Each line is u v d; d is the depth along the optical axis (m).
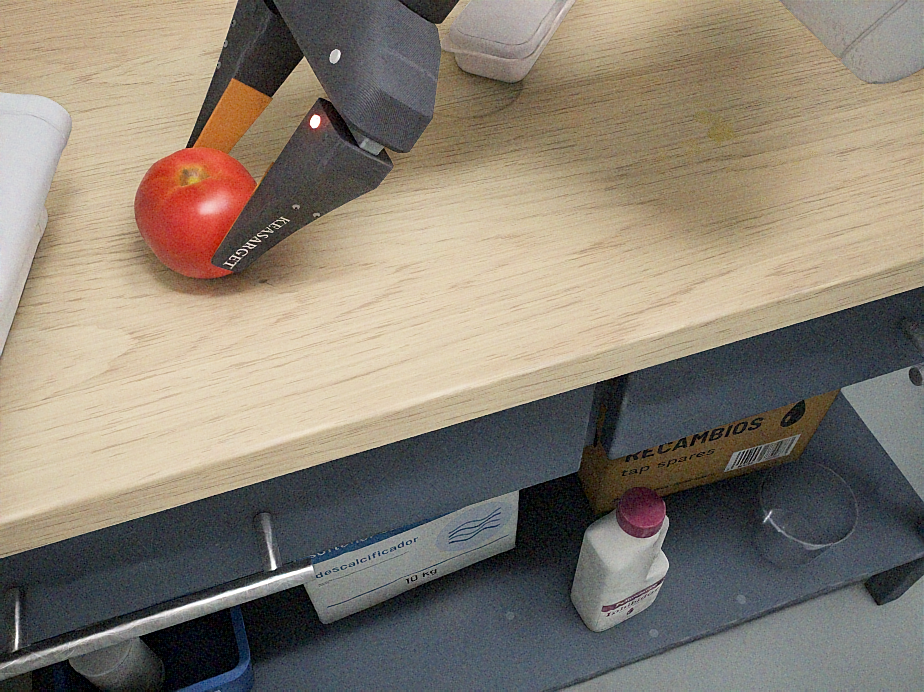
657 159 0.477
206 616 1.019
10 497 0.353
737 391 0.528
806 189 0.460
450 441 0.459
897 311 0.515
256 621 1.019
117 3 0.586
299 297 0.418
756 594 1.029
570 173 0.471
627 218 0.448
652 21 0.562
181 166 0.397
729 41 0.546
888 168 0.469
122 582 0.460
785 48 0.540
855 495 1.107
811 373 0.543
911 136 0.485
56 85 0.529
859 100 0.506
